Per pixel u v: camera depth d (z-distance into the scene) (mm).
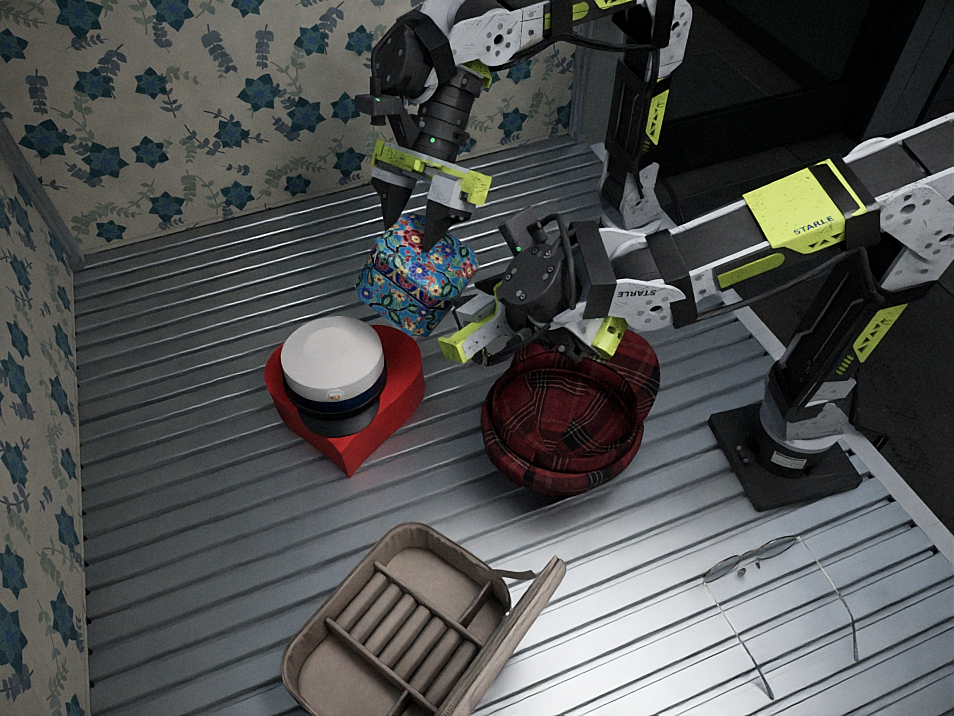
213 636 791
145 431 961
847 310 682
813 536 844
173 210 1193
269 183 1224
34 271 989
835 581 809
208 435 955
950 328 2251
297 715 732
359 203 1264
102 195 1128
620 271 626
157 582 825
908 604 802
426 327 834
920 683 749
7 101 978
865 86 2771
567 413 955
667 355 1026
